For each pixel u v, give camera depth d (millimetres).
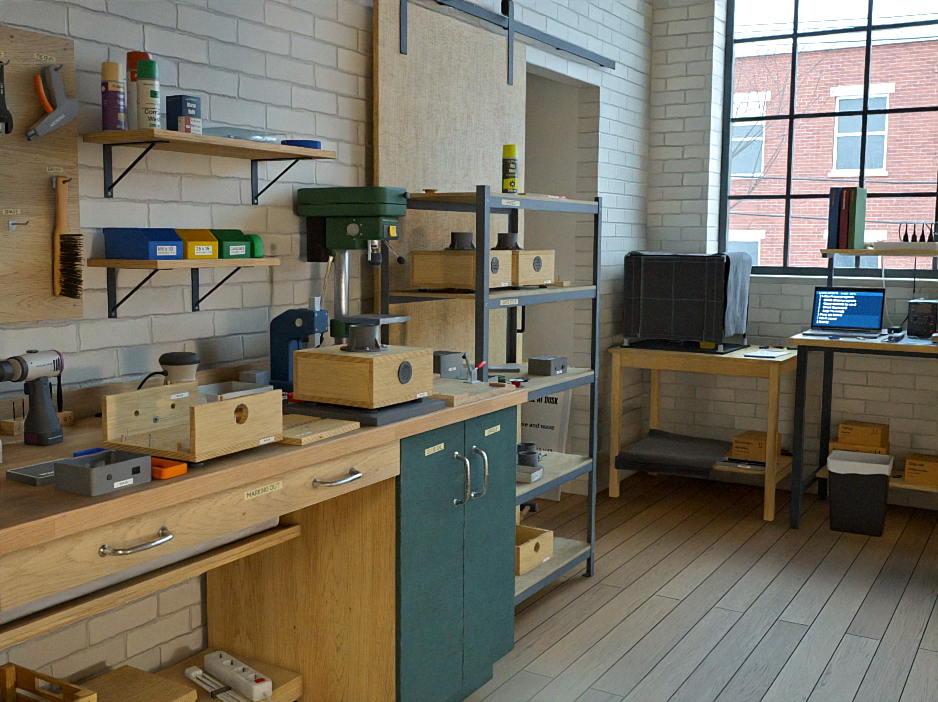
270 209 2956
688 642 3296
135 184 2523
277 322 2790
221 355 2820
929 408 4927
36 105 2231
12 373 1966
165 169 2604
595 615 3527
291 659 2638
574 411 5174
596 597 3705
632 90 5302
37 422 2043
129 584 2165
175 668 2653
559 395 5114
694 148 5427
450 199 3350
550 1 4422
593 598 3694
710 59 5339
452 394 2580
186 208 2674
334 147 3193
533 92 5133
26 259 2234
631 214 5400
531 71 4514
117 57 2452
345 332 3026
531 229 5210
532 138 5160
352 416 2323
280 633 2651
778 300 5264
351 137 3265
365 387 2325
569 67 4629
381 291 3264
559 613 3543
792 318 5235
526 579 3516
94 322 2442
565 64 4591
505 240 3521
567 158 5067
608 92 5032
